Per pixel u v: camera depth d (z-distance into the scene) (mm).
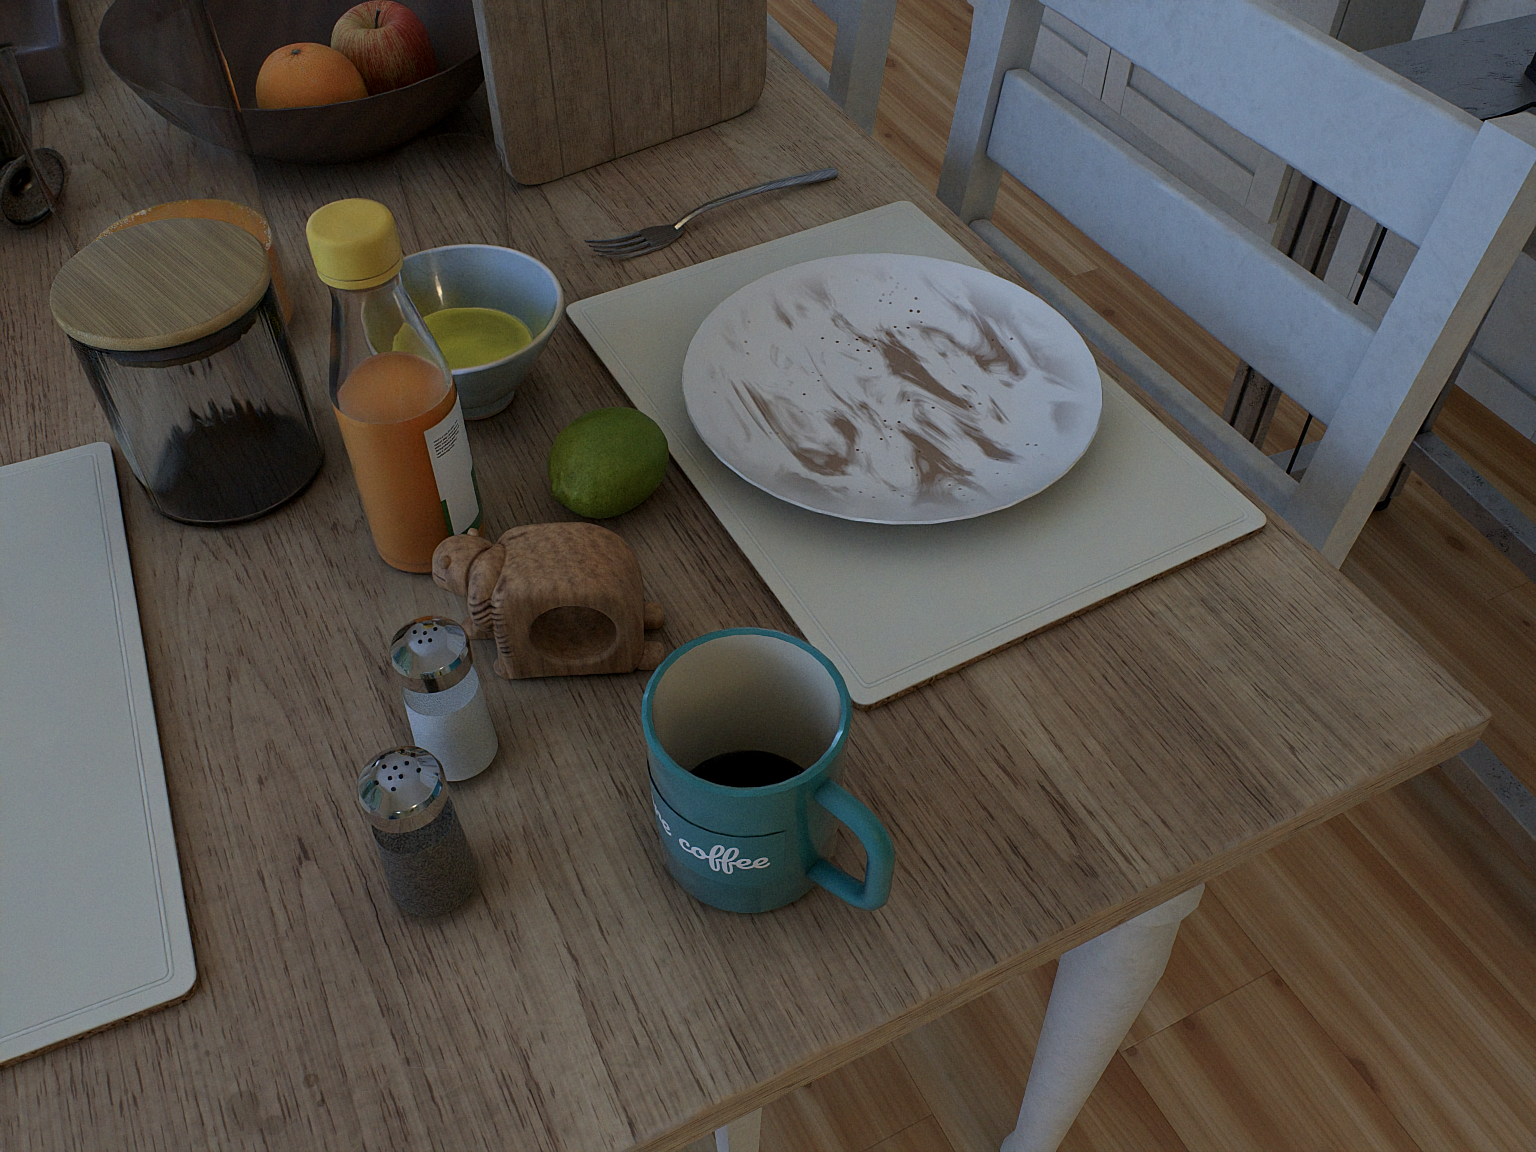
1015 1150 1157
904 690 640
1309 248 1355
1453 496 1642
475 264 786
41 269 880
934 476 731
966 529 711
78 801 595
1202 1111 1251
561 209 929
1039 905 568
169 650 662
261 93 928
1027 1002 1323
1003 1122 1244
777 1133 1237
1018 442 745
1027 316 808
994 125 1021
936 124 2477
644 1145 504
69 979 538
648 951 554
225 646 664
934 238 895
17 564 692
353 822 595
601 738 626
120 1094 513
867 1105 1254
